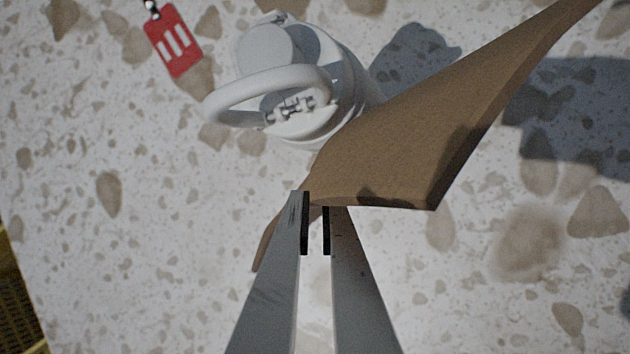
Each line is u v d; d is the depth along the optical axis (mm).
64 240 585
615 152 394
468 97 113
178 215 531
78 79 581
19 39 615
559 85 408
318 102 223
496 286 423
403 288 449
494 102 103
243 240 505
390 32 457
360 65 267
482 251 427
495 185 424
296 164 486
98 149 569
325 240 119
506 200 421
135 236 550
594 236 398
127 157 555
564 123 407
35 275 600
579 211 402
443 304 437
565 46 407
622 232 391
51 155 594
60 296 586
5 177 619
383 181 107
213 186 517
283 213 130
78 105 580
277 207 492
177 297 530
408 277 448
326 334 473
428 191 92
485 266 426
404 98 146
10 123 618
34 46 606
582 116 402
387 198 101
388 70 457
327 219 128
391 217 454
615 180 394
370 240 460
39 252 598
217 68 518
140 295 546
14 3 619
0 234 1269
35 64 605
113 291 559
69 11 588
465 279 431
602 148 397
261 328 81
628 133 391
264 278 97
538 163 413
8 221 616
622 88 393
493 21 427
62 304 584
